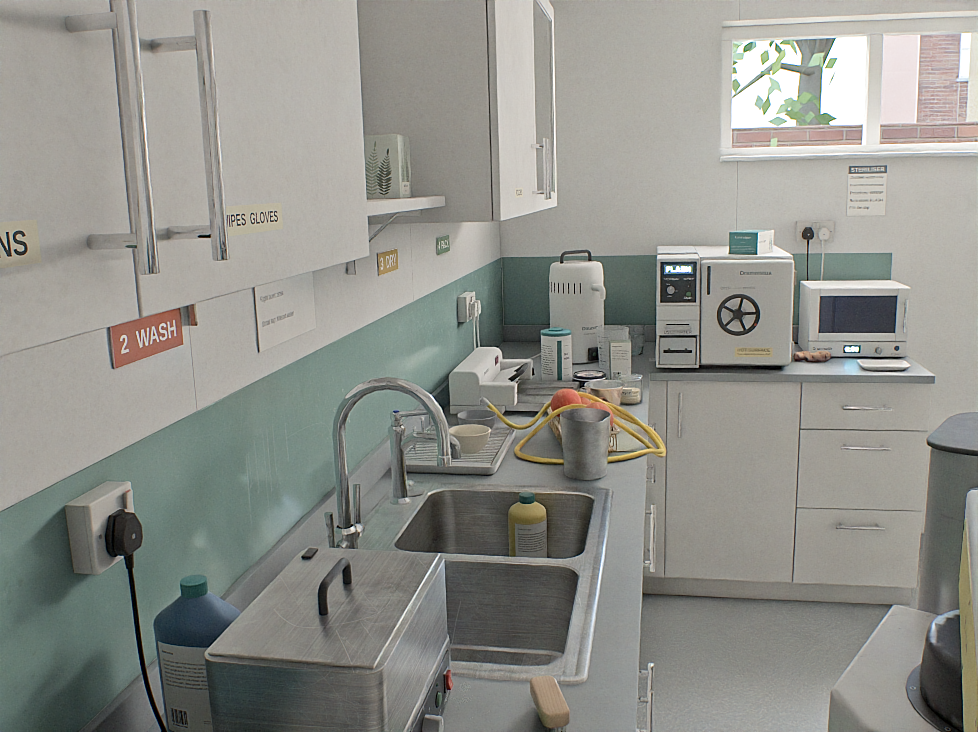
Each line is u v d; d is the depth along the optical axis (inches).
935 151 141.20
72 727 39.82
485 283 138.01
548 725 43.48
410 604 39.77
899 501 124.18
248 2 29.32
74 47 20.45
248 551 57.75
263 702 35.50
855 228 141.05
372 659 35.06
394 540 69.03
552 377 121.17
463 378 104.56
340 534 62.71
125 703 43.12
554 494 78.80
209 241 26.99
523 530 74.93
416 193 78.88
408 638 38.29
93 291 21.34
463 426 88.73
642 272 148.55
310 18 34.65
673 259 123.15
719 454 127.65
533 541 75.13
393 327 89.69
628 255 148.46
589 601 57.76
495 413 92.98
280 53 31.92
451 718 45.61
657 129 143.72
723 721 103.24
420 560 44.33
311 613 39.04
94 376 41.82
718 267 122.30
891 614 33.50
